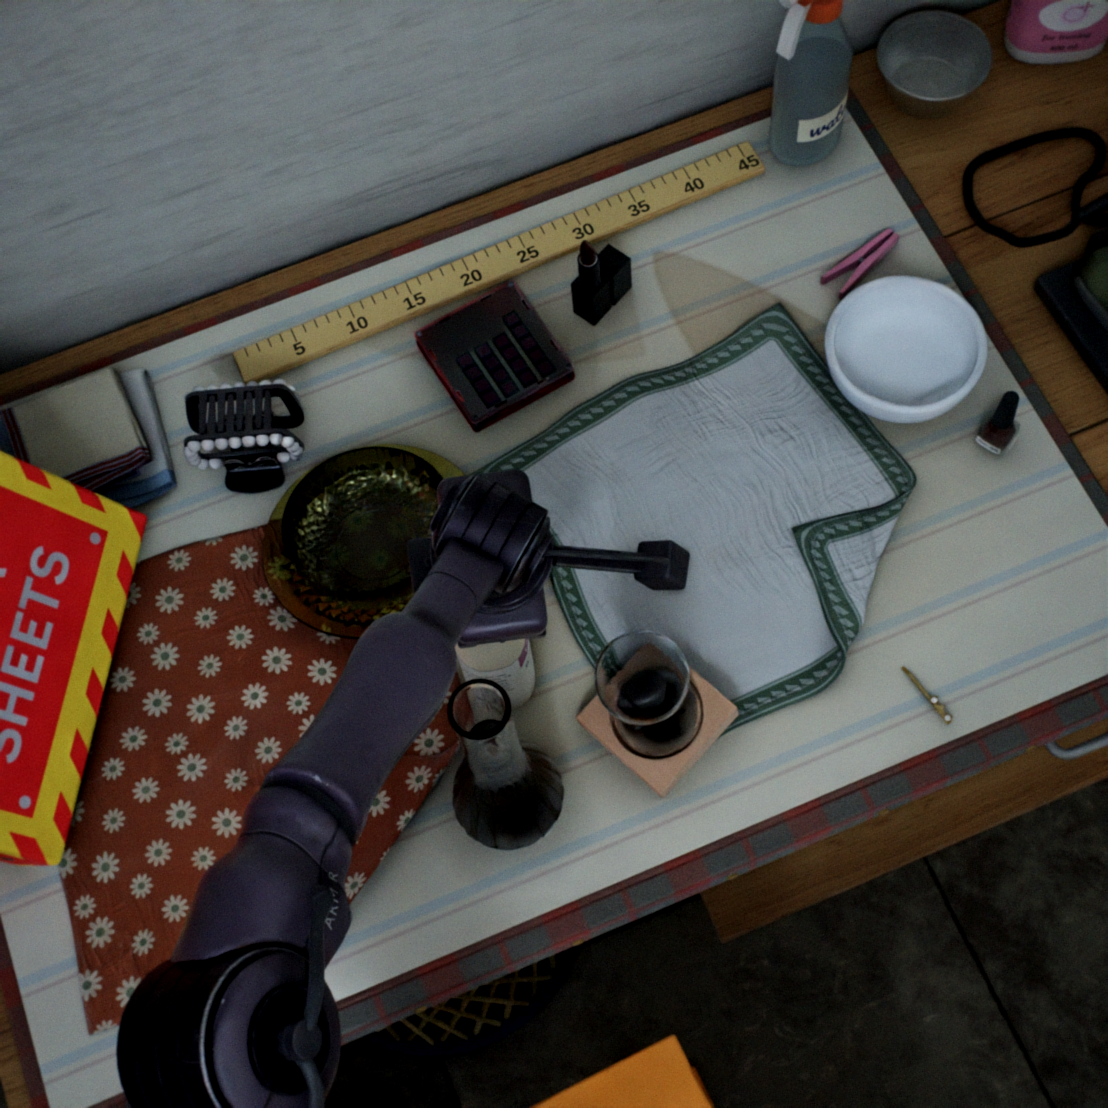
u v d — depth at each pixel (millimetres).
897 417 1179
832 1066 1803
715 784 1114
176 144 1182
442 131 1283
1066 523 1178
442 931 1084
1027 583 1160
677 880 1090
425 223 1338
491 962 1076
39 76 1078
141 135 1160
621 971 1861
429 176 1325
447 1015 1853
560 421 1234
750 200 1314
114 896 1108
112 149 1161
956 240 1297
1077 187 1301
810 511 1194
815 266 1283
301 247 1339
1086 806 1905
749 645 1153
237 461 1209
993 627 1148
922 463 1205
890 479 1197
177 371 1282
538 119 1316
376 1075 1831
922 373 1220
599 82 1306
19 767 1075
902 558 1175
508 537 812
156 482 1231
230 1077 596
